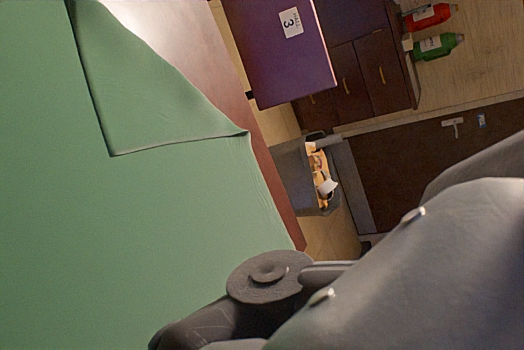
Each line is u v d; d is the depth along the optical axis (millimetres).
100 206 448
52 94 417
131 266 473
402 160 3045
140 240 491
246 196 720
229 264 643
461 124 2725
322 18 2307
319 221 2857
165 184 546
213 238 618
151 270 499
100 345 418
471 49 2463
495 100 2543
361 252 3565
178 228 554
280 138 2524
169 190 551
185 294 544
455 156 2857
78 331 399
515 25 2299
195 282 566
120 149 485
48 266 384
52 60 423
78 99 445
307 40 1018
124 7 530
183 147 591
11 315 346
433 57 2392
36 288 370
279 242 798
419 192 3121
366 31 2243
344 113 2555
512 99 2508
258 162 779
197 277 571
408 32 2411
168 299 515
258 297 58
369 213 3414
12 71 382
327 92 2530
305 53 1030
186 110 604
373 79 2367
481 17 2352
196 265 574
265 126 2375
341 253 3143
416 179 3076
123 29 503
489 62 2457
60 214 404
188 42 643
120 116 493
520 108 2516
